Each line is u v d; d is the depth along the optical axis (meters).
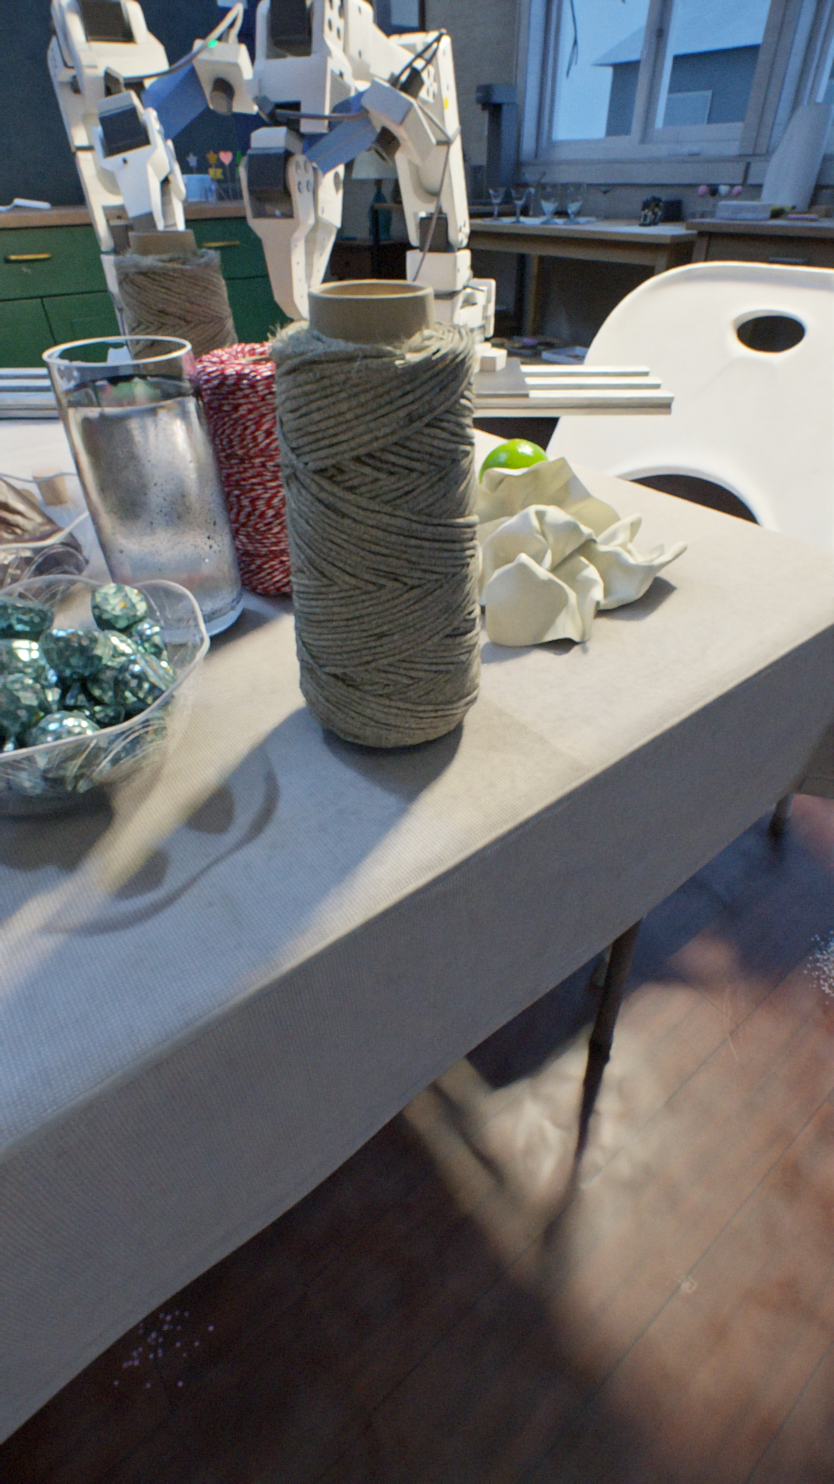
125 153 0.466
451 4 3.305
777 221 2.203
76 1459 0.650
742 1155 0.844
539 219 3.061
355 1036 0.276
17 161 2.117
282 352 0.213
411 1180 0.827
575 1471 0.641
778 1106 0.887
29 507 0.411
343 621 0.256
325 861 0.256
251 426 0.350
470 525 0.254
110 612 0.296
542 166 3.259
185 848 0.262
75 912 0.239
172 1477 0.640
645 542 0.470
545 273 3.494
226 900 0.243
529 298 3.530
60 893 0.246
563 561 0.398
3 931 0.234
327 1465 0.645
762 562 0.445
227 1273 0.759
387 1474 0.640
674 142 2.781
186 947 0.228
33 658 0.280
